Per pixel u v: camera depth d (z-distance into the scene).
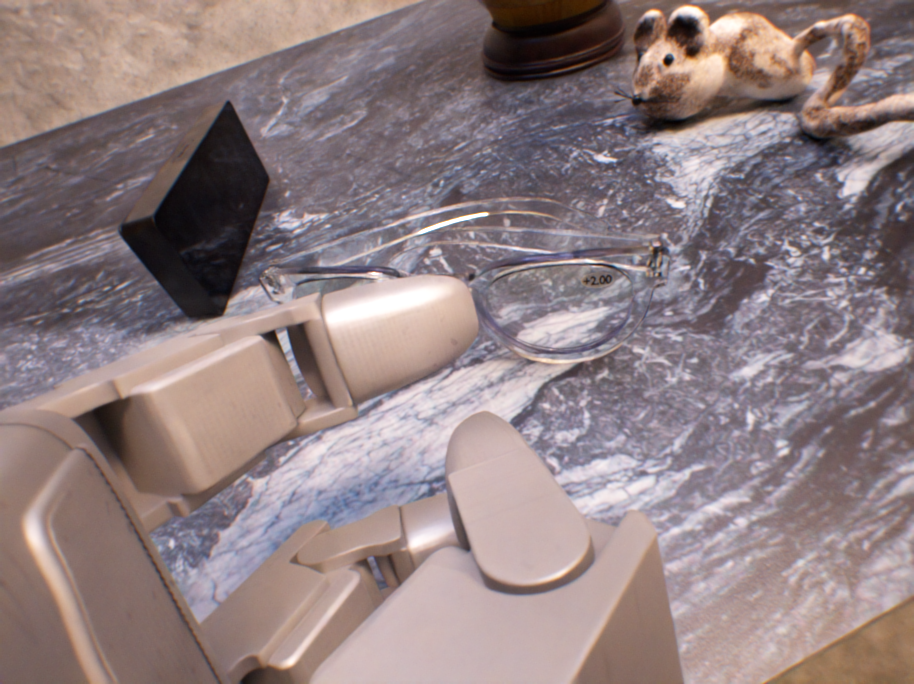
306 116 0.457
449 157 0.332
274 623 0.096
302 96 0.505
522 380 0.186
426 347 0.101
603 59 0.391
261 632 0.095
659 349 0.182
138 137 0.529
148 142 0.508
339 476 0.173
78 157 0.525
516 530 0.059
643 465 0.152
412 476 0.167
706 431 0.156
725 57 0.266
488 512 0.064
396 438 0.180
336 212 0.312
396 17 0.668
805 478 0.139
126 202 0.403
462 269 0.242
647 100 0.282
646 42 0.283
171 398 0.075
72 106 0.690
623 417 0.166
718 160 0.260
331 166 0.364
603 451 0.158
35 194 0.469
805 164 0.242
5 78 0.648
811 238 0.205
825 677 0.664
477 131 0.352
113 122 0.599
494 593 0.051
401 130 0.384
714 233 0.221
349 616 0.102
